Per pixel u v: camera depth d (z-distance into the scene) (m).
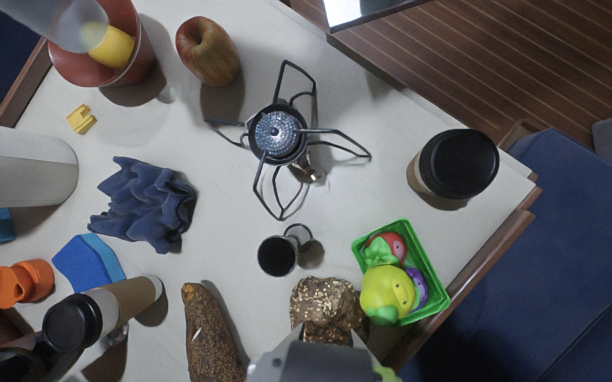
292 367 0.101
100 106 0.360
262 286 0.318
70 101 0.369
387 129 0.295
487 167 0.181
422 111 0.289
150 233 0.295
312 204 0.308
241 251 0.323
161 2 0.346
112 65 0.316
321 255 0.306
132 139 0.351
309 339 0.268
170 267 0.339
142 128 0.349
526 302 0.500
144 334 0.345
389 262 0.236
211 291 0.329
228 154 0.327
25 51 0.625
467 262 0.279
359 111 0.300
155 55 0.347
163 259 0.341
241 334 0.322
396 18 1.006
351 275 0.300
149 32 0.349
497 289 0.510
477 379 0.512
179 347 0.336
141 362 0.345
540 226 0.494
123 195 0.313
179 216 0.321
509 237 0.253
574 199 0.485
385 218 0.294
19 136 0.312
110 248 0.353
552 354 0.490
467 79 0.960
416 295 0.230
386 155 0.295
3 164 0.285
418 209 0.288
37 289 0.351
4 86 0.634
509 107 0.936
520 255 0.501
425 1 0.284
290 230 0.297
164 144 0.343
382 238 0.245
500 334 0.510
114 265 0.343
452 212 0.282
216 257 0.328
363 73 0.300
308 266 0.308
